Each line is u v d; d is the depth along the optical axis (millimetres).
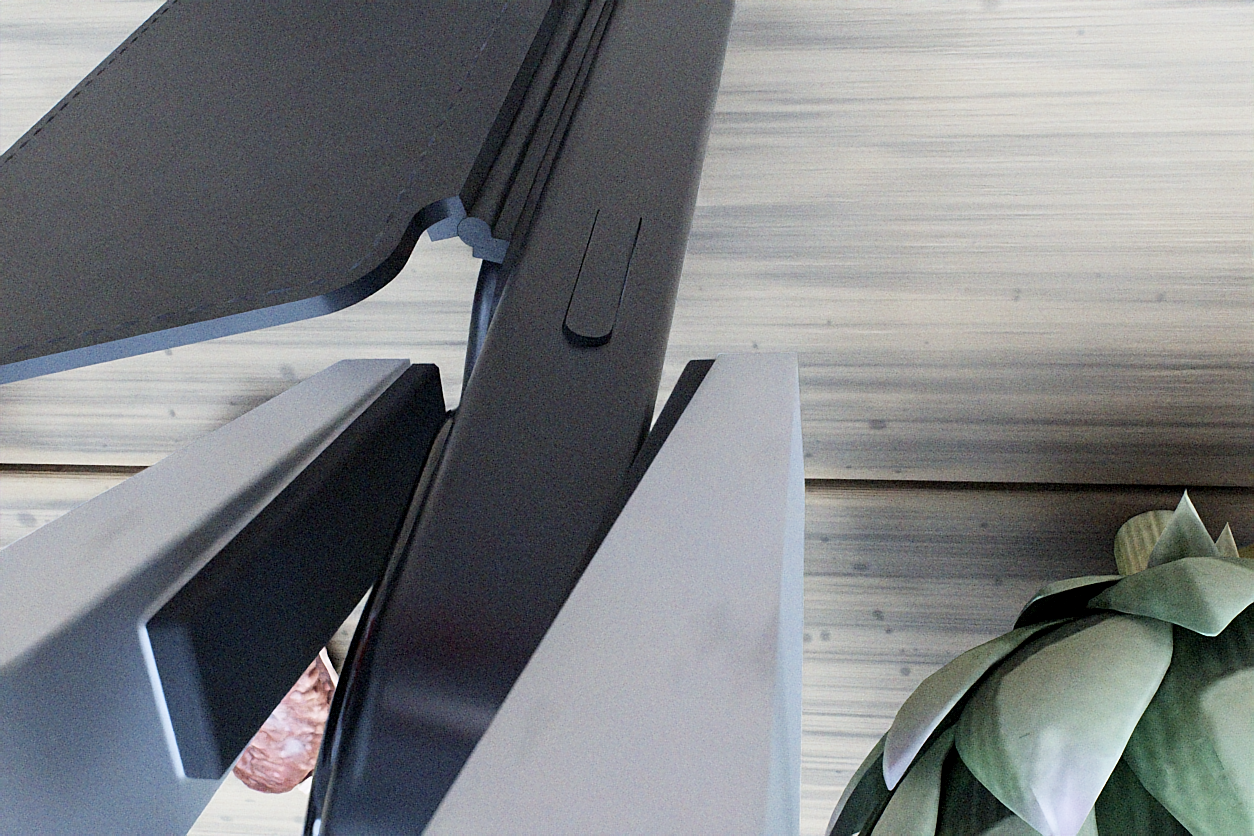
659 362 87
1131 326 210
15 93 209
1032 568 242
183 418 244
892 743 167
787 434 69
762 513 60
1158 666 150
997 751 152
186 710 62
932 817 161
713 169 203
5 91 209
